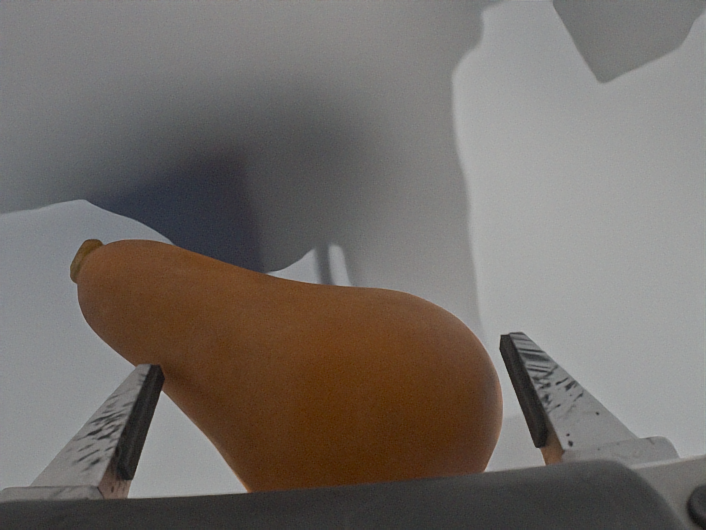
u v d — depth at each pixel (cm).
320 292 12.8
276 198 21.0
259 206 21.1
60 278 21.3
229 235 21.5
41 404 23.9
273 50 18.6
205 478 27.3
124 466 10.1
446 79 19.8
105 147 19.2
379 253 22.7
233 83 18.9
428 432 10.5
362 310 11.9
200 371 12.1
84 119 18.7
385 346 11.1
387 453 10.3
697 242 24.8
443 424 10.7
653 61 20.5
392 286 23.5
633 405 29.3
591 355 27.0
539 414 10.3
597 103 21.0
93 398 24.1
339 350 11.1
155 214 20.6
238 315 12.3
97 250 14.3
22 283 21.1
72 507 5.2
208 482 27.4
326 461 10.4
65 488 9.0
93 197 20.0
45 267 21.0
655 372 28.3
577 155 21.9
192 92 18.8
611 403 28.9
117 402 11.3
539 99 20.6
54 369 23.2
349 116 20.0
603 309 25.8
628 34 19.8
